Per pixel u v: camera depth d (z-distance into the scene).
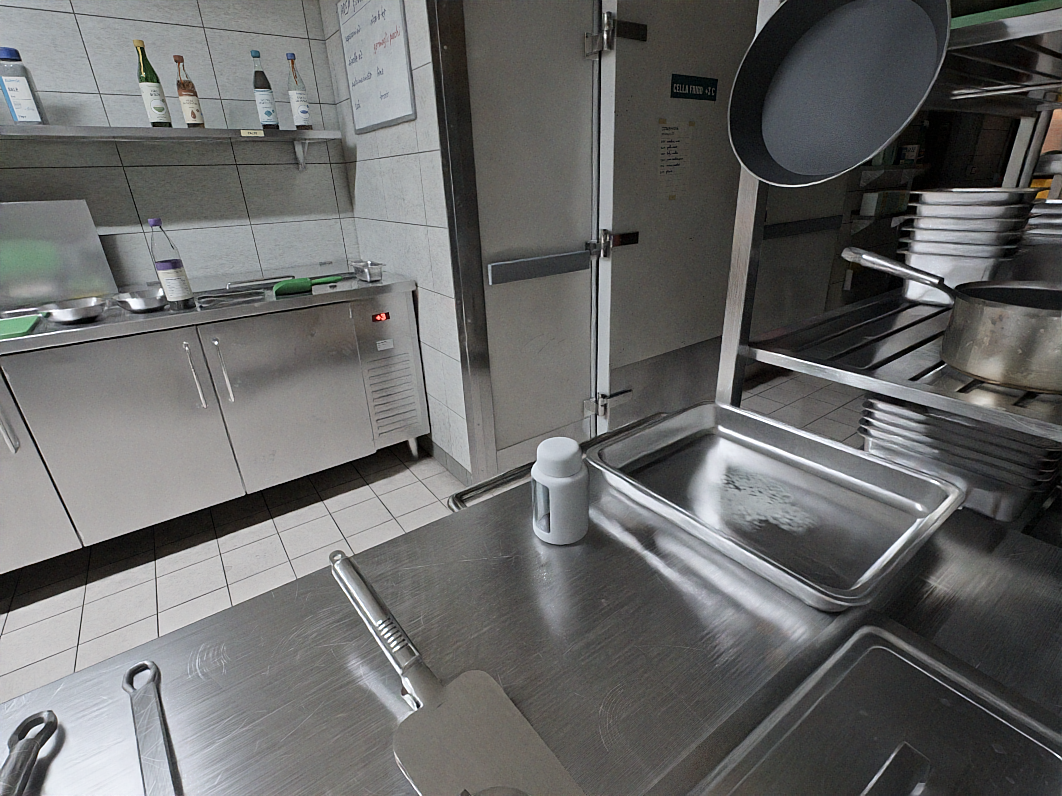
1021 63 0.657
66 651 1.528
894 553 0.450
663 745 0.344
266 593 0.486
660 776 0.327
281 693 0.389
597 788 0.322
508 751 0.331
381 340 2.168
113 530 1.759
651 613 0.448
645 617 0.444
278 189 2.353
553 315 2.201
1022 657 0.396
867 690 0.375
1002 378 0.618
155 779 0.324
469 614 0.454
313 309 1.928
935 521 0.487
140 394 1.690
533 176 1.944
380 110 1.986
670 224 2.326
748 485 0.622
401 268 2.241
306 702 0.382
